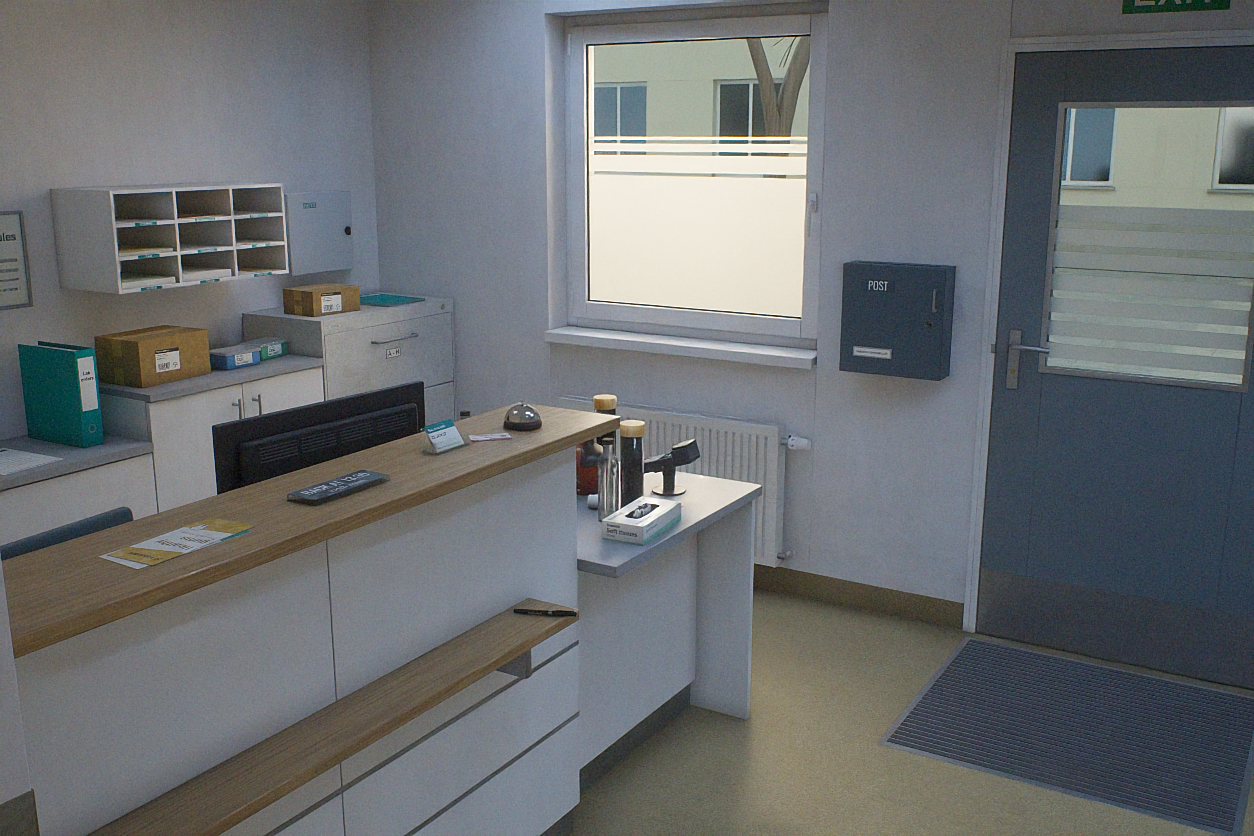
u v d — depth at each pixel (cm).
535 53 477.8
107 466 382.9
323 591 215.1
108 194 387.3
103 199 389.1
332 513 203.6
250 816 187.5
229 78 460.9
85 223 396.4
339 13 505.0
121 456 385.7
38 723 169.3
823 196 426.7
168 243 413.4
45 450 385.4
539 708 280.7
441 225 519.8
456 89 501.5
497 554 259.2
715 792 323.6
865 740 351.6
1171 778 329.7
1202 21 354.4
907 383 424.0
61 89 402.6
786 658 407.1
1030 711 368.5
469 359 526.2
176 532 193.1
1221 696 378.2
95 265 397.9
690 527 311.9
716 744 349.3
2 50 383.7
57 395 389.1
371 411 258.8
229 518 200.9
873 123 412.2
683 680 364.2
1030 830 305.6
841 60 413.7
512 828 276.9
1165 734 354.1
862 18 407.1
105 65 415.4
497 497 256.7
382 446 247.8
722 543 356.3
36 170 398.5
